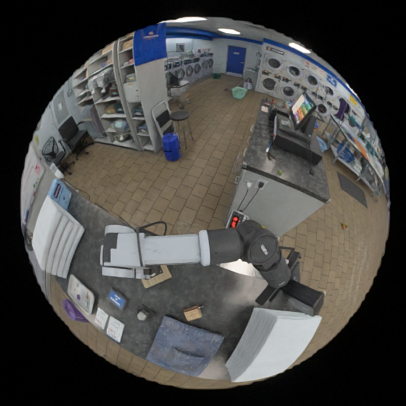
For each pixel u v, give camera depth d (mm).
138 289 541
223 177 2203
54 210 423
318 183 870
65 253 495
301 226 1839
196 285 569
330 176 2391
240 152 2497
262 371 183
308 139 891
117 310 473
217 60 5144
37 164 491
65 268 486
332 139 2800
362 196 2200
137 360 828
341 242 1683
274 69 3291
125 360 753
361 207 2044
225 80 5092
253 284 571
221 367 342
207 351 379
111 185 2094
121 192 2033
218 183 2145
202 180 2164
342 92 2133
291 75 3160
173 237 220
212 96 3827
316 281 1431
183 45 3925
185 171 2240
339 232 1774
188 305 524
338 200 2095
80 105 1701
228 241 210
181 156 2401
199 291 557
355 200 2129
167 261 204
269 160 940
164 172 2225
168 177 2178
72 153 2550
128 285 545
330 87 2451
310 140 856
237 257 211
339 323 848
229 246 207
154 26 473
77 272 527
